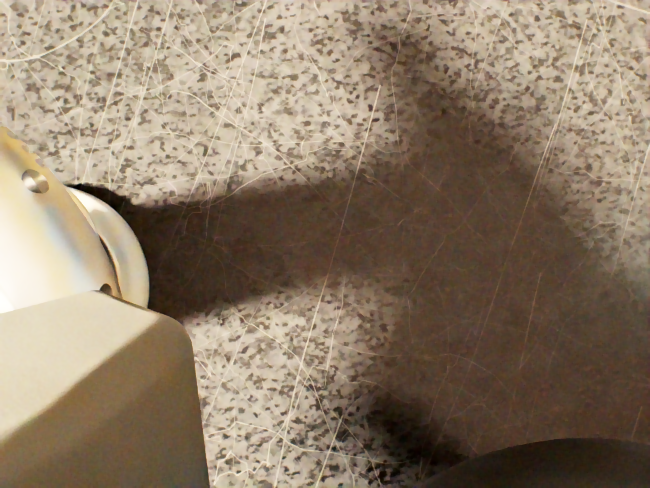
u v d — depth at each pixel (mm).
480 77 355
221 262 337
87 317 139
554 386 349
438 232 348
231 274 337
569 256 354
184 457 141
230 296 337
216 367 334
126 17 340
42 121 333
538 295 351
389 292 344
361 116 348
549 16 360
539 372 349
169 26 341
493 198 352
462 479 197
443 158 351
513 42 358
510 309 349
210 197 339
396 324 344
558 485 168
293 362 338
